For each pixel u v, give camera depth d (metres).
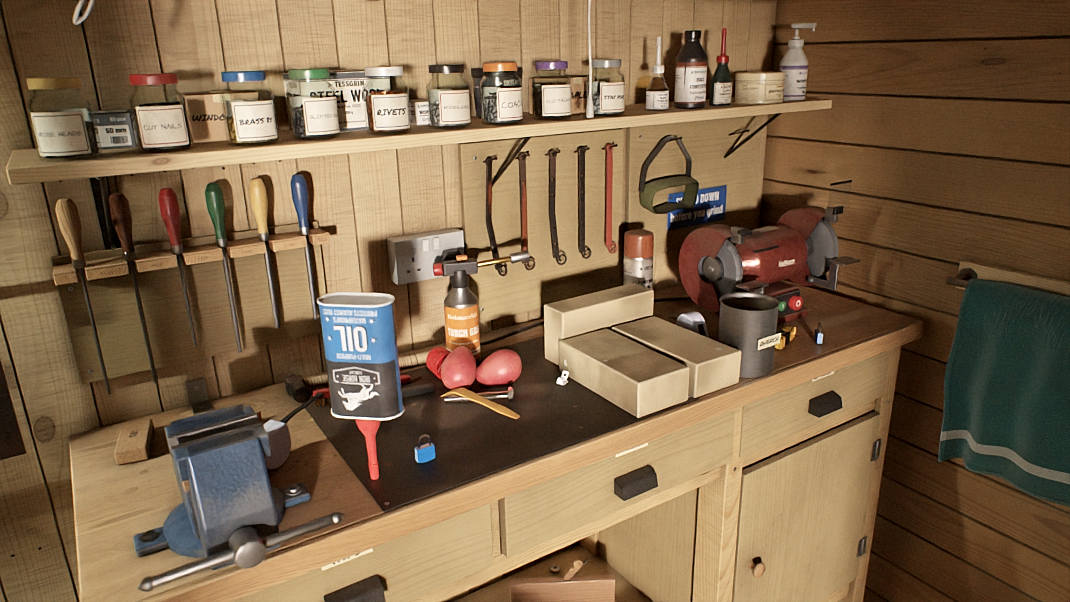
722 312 1.342
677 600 1.624
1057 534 1.497
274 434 1.067
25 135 1.064
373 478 1.044
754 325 1.306
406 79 1.352
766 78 1.561
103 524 0.962
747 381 1.330
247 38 1.190
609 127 1.339
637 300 1.456
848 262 1.601
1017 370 1.406
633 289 1.481
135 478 1.066
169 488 1.039
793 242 1.587
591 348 1.322
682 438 1.289
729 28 1.751
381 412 0.986
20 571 1.213
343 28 1.267
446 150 1.433
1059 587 1.514
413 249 1.406
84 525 0.961
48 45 1.052
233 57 1.186
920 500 1.746
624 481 1.216
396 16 1.312
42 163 0.910
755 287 1.450
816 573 1.674
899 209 1.649
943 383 1.641
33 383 1.152
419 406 1.259
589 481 1.189
